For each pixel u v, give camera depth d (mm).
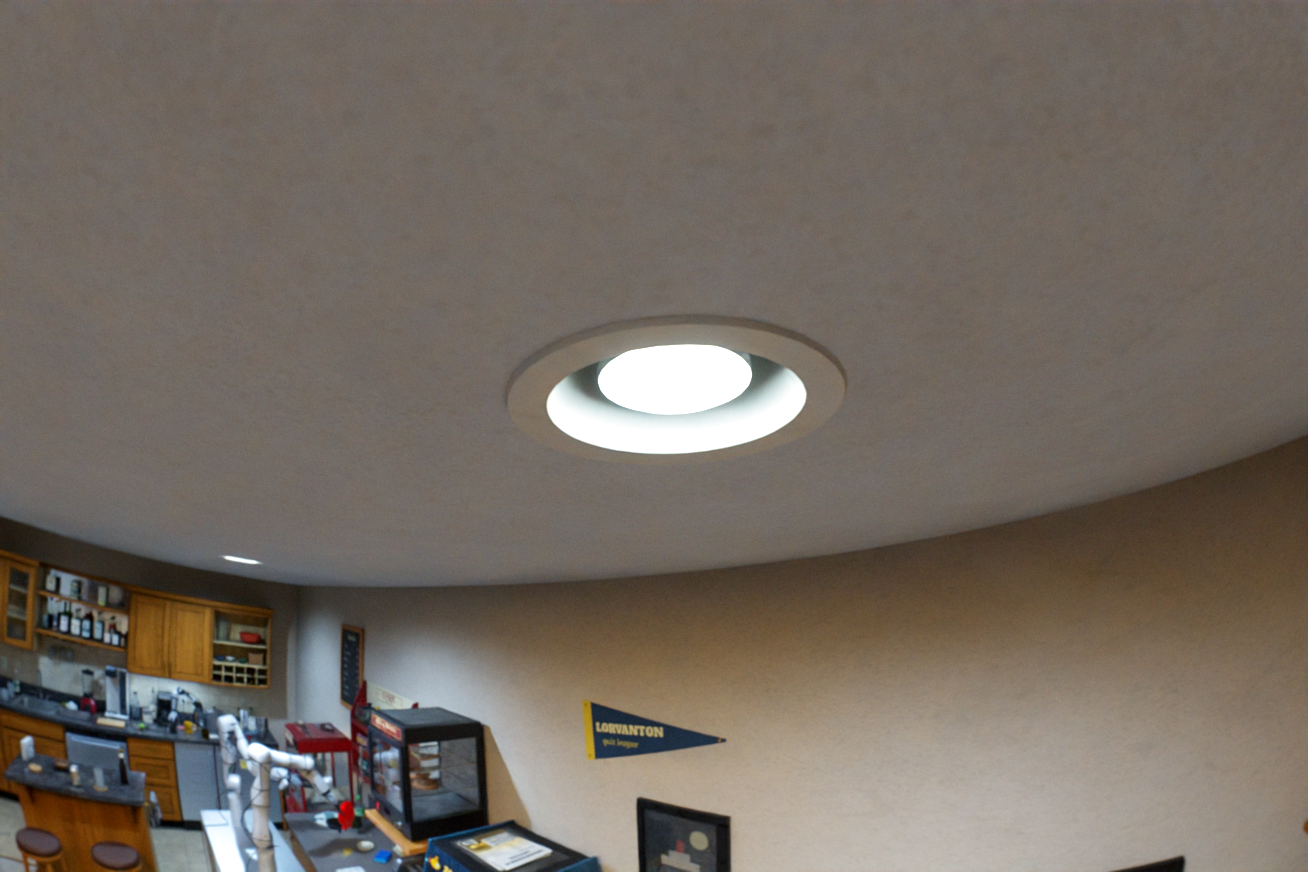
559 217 145
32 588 1829
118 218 101
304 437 315
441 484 441
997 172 119
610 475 422
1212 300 154
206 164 98
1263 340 177
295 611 4157
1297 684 333
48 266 103
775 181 133
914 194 133
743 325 203
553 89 102
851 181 131
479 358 227
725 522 657
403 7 74
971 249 154
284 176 112
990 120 101
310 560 1294
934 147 114
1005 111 97
